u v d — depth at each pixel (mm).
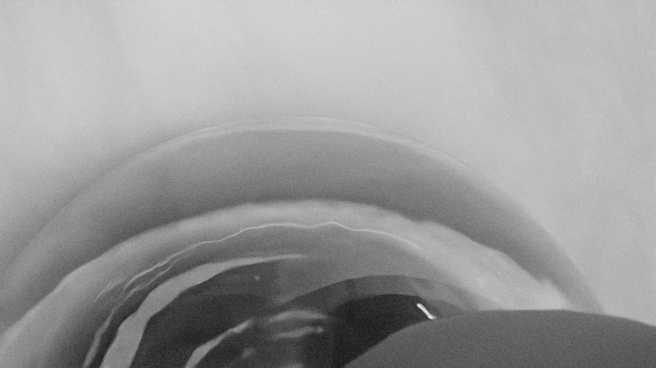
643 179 160
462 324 66
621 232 161
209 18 160
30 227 165
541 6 158
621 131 159
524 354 61
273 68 161
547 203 161
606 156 160
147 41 161
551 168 161
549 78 159
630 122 159
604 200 161
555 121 160
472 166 161
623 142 160
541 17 158
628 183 160
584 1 158
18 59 162
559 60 159
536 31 158
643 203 160
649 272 161
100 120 163
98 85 162
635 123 159
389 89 160
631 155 160
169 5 161
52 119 163
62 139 163
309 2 160
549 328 64
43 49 162
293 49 160
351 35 160
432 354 63
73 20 161
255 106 162
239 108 162
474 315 67
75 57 162
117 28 161
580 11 158
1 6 162
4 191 165
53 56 162
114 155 163
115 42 162
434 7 159
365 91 161
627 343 63
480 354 62
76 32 162
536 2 158
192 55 161
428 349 63
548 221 161
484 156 161
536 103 160
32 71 163
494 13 158
